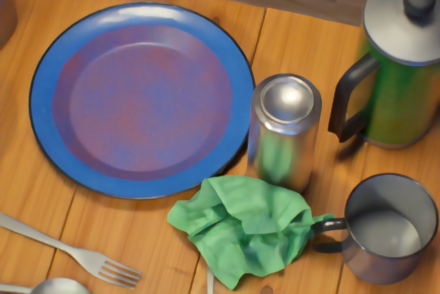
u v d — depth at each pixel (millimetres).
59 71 1245
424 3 1045
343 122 1131
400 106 1137
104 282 1149
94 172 1188
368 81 1129
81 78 1256
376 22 1078
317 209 1189
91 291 1144
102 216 1183
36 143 1221
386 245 1169
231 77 1243
